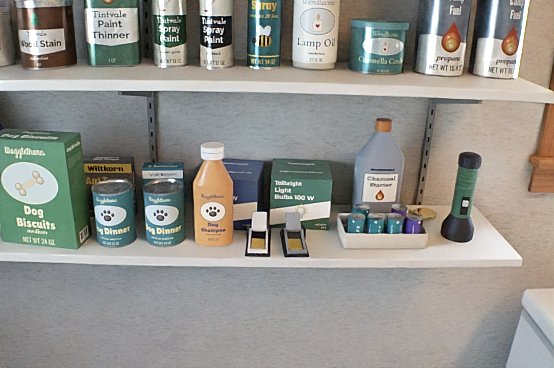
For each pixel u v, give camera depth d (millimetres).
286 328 1336
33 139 886
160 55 932
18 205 931
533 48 1079
